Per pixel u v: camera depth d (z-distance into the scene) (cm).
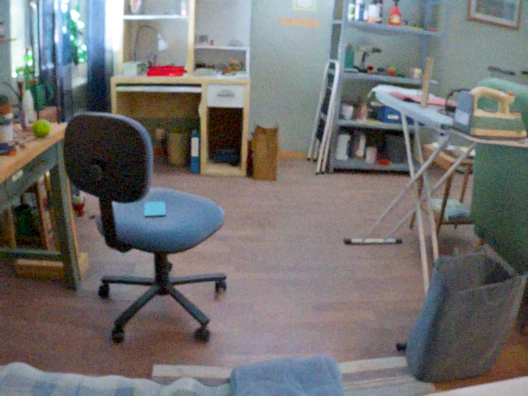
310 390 61.9
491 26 349.0
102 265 198.5
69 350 141.3
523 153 147.7
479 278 141.1
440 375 133.3
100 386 65.3
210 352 149.1
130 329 157.0
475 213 193.3
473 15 342.9
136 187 119.6
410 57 357.0
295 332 162.8
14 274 182.2
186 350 149.1
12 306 159.9
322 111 354.1
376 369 142.9
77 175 130.1
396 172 366.5
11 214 210.7
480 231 206.2
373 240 236.2
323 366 66.5
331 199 297.3
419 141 185.2
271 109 366.7
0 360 129.9
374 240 236.2
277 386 62.1
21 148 122.1
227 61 343.1
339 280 200.0
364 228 255.7
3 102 171.3
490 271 139.5
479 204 188.4
